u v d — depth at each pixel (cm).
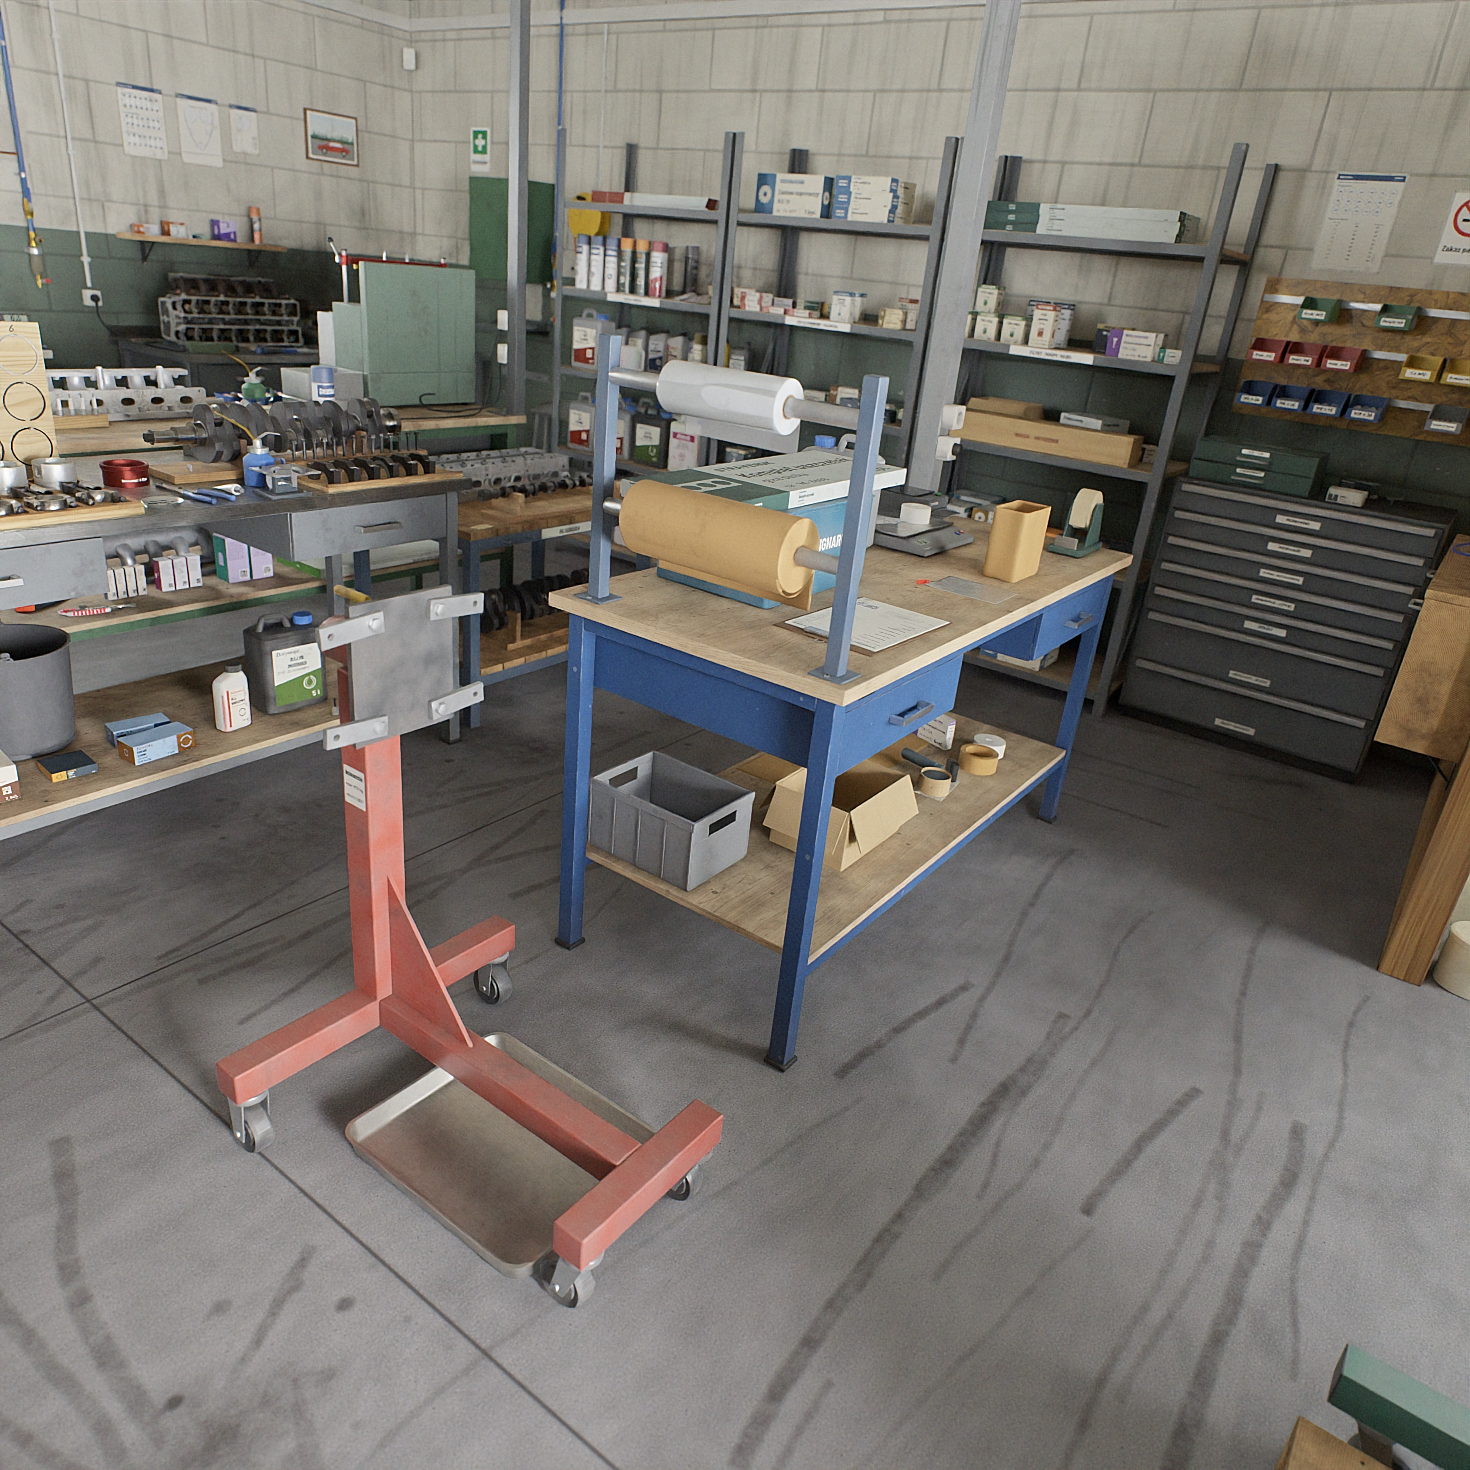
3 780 243.5
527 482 386.0
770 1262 174.4
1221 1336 169.8
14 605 226.1
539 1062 207.1
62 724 269.4
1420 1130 218.4
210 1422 142.9
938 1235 182.6
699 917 264.6
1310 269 381.0
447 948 212.1
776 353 512.0
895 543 275.3
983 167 288.7
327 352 394.8
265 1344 153.6
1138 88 397.4
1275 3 366.3
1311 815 354.4
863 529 174.7
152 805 289.0
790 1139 199.6
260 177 559.3
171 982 223.6
